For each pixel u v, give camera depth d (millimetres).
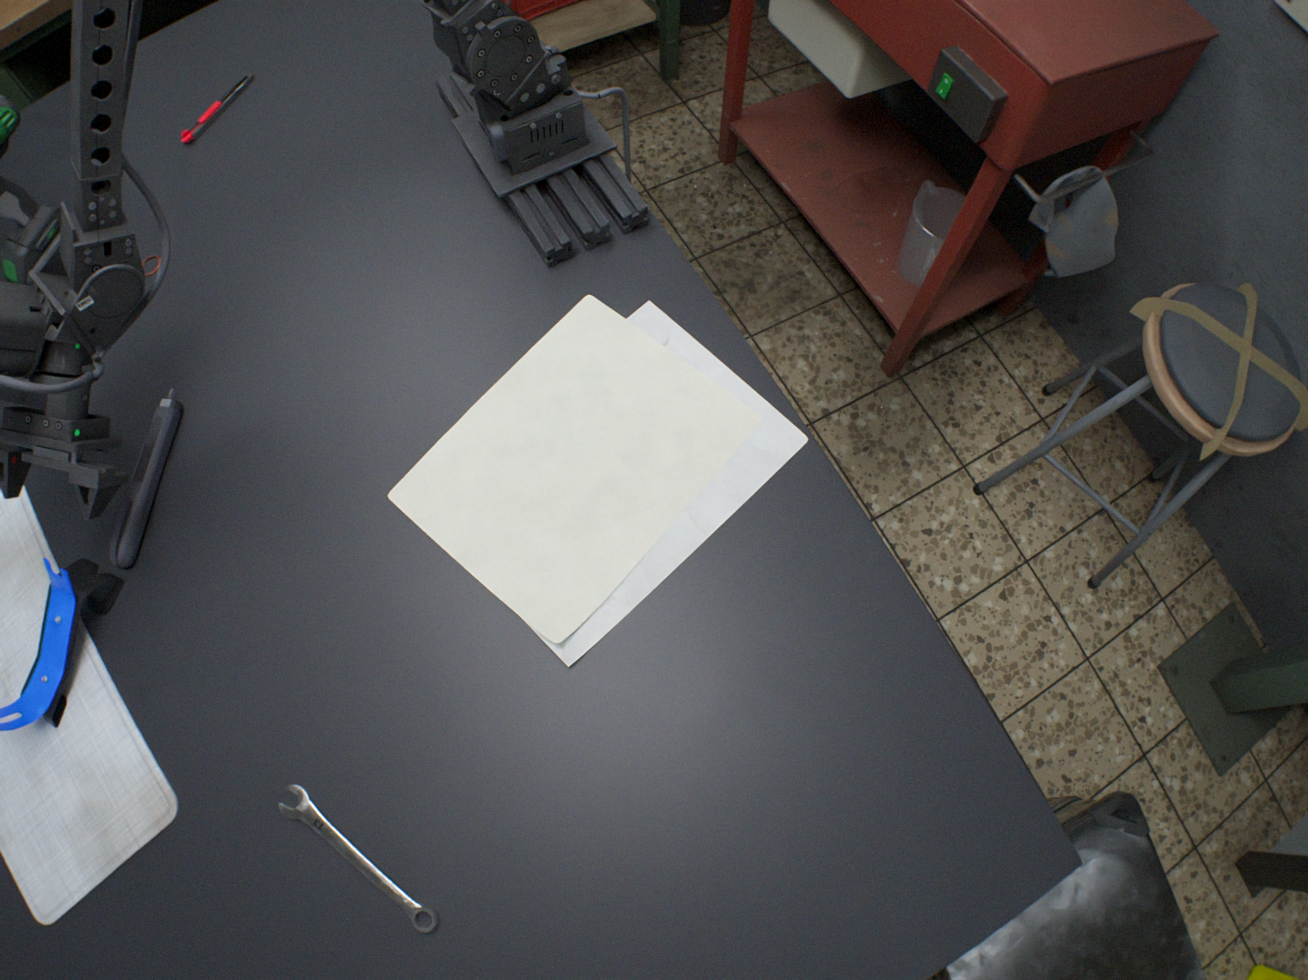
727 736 611
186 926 543
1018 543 1565
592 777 599
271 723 608
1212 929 1269
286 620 639
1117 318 1534
